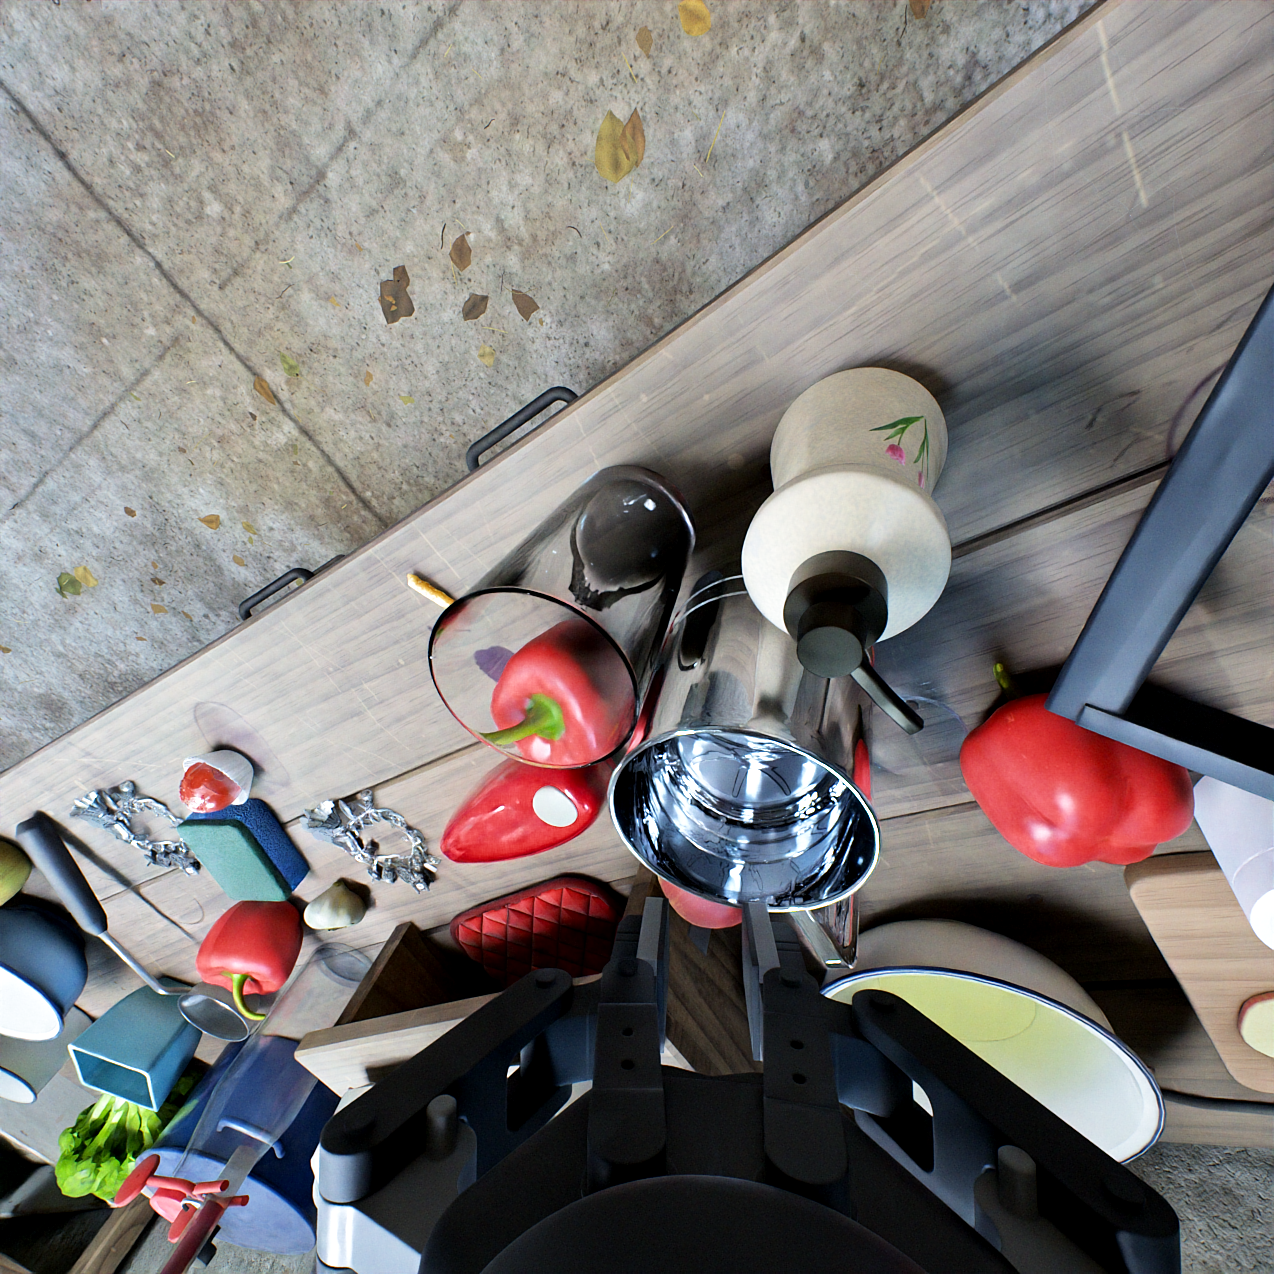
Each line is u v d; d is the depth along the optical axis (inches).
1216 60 10.44
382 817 24.63
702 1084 5.57
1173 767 13.60
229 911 28.31
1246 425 9.63
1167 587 10.81
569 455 15.62
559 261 43.91
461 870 25.26
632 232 42.07
